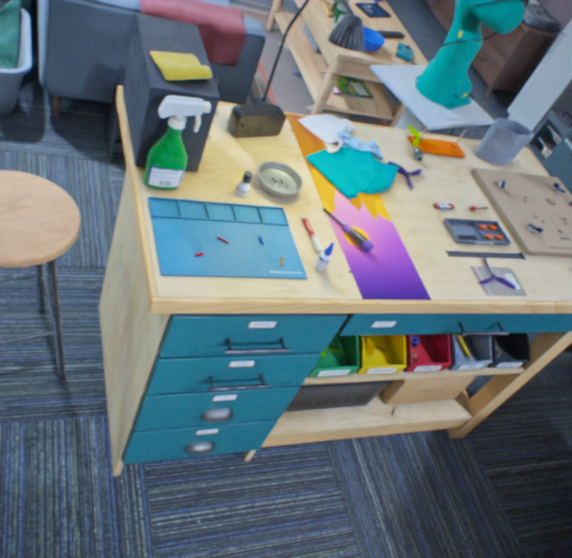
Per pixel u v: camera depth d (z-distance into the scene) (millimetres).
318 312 1331
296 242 1406
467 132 4040
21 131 2604
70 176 2527
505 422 2451
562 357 2841
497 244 1677
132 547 1680
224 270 1265
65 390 1909
